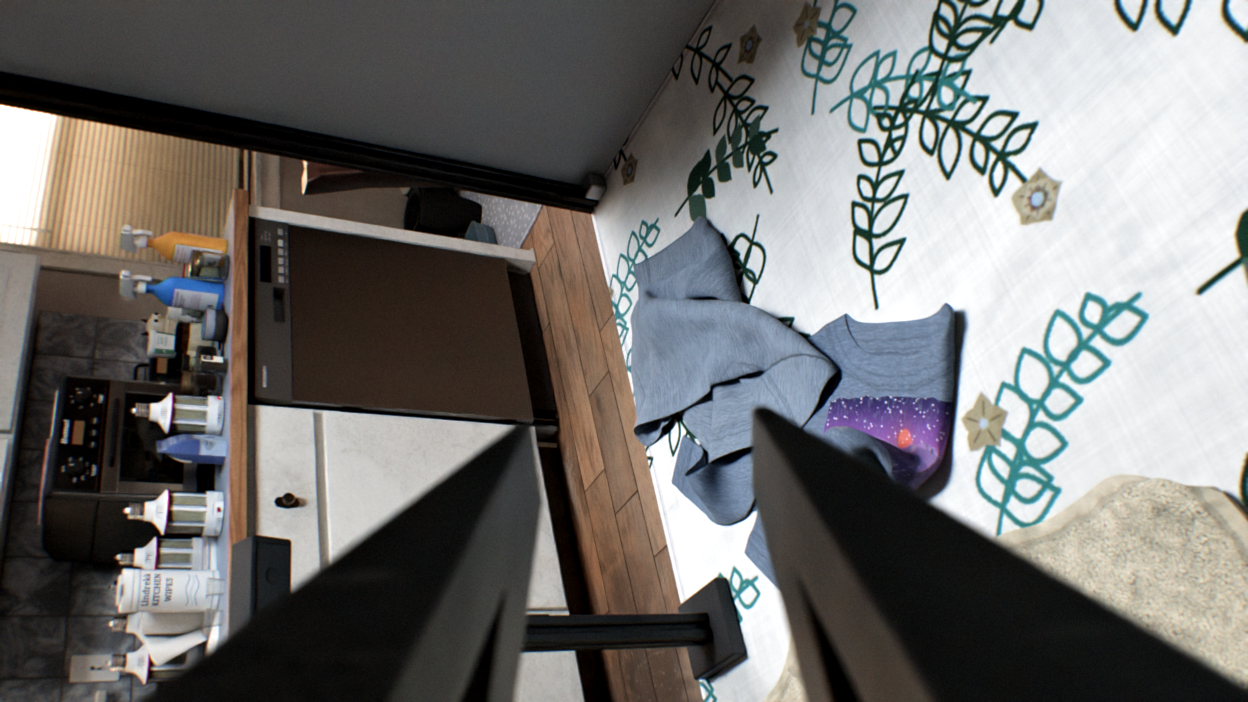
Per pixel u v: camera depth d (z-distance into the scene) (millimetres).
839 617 75
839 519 78
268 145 879
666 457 854
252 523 2265
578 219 2914
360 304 2742
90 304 3093
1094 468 493
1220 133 452
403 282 2859
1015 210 553
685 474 764
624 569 2471
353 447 2475
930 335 593
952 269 590
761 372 738
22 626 2471
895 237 635
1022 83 557
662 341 830
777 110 762
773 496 95
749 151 790
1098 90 512
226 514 2246
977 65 588
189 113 844
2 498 2346
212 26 787
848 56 694
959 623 63
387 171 928
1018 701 56
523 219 3269
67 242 3208
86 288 3119
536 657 2358
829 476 85
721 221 816
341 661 65
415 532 81
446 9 815
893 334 623
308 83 851
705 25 869
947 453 579
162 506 2226
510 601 92
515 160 974
